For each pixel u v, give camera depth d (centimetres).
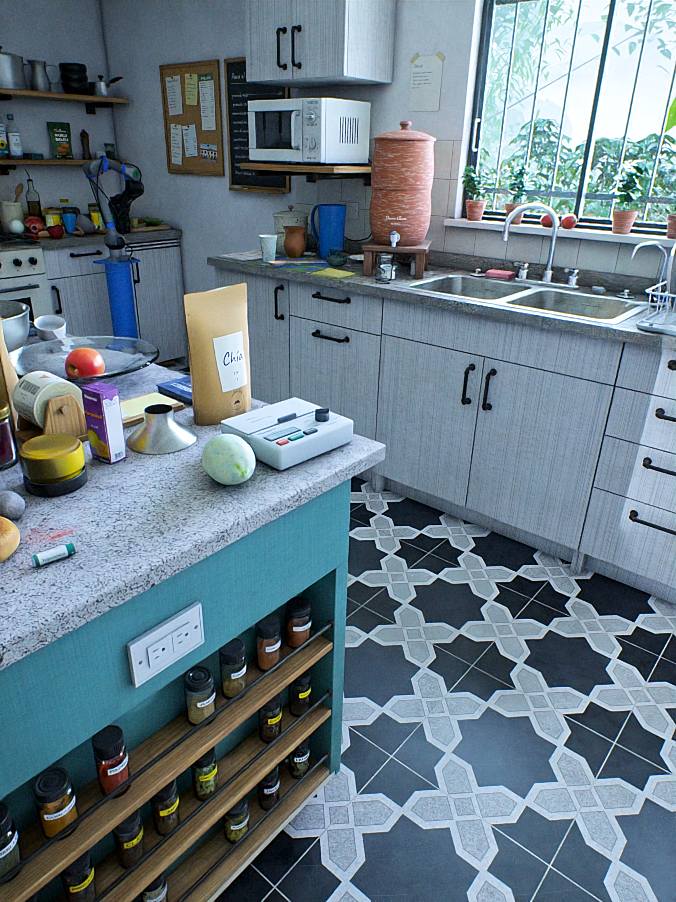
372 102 283.4
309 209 324.7
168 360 427.3
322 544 110.7
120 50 379.2
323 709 131.8
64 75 361.4
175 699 105.7
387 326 246.1
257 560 98.0
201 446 107.4
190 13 335.1
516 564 233.0
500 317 210.4
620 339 188.1
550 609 210.2
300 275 261.4
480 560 234.8
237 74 326.2
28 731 74.2
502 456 231.3
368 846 137.1
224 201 362.8
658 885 131.0
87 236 354.1
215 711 102.4
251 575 97.9
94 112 393.3
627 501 206.4
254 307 291.0
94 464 100.5
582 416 207.1
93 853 101.2
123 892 98.6
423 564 231.7
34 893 82.7
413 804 146.2
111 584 73.0
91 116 393.4
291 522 101.9
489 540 247.1
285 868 132.5
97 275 363.0
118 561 77.1
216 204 367.8
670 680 182.7
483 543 245.1
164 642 85.9
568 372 205.5
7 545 75.6
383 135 240.7
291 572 106.0
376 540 245.4
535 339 209.2
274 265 271.1
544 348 208.2
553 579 225.2
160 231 383.7
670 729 166.9
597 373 199.6
